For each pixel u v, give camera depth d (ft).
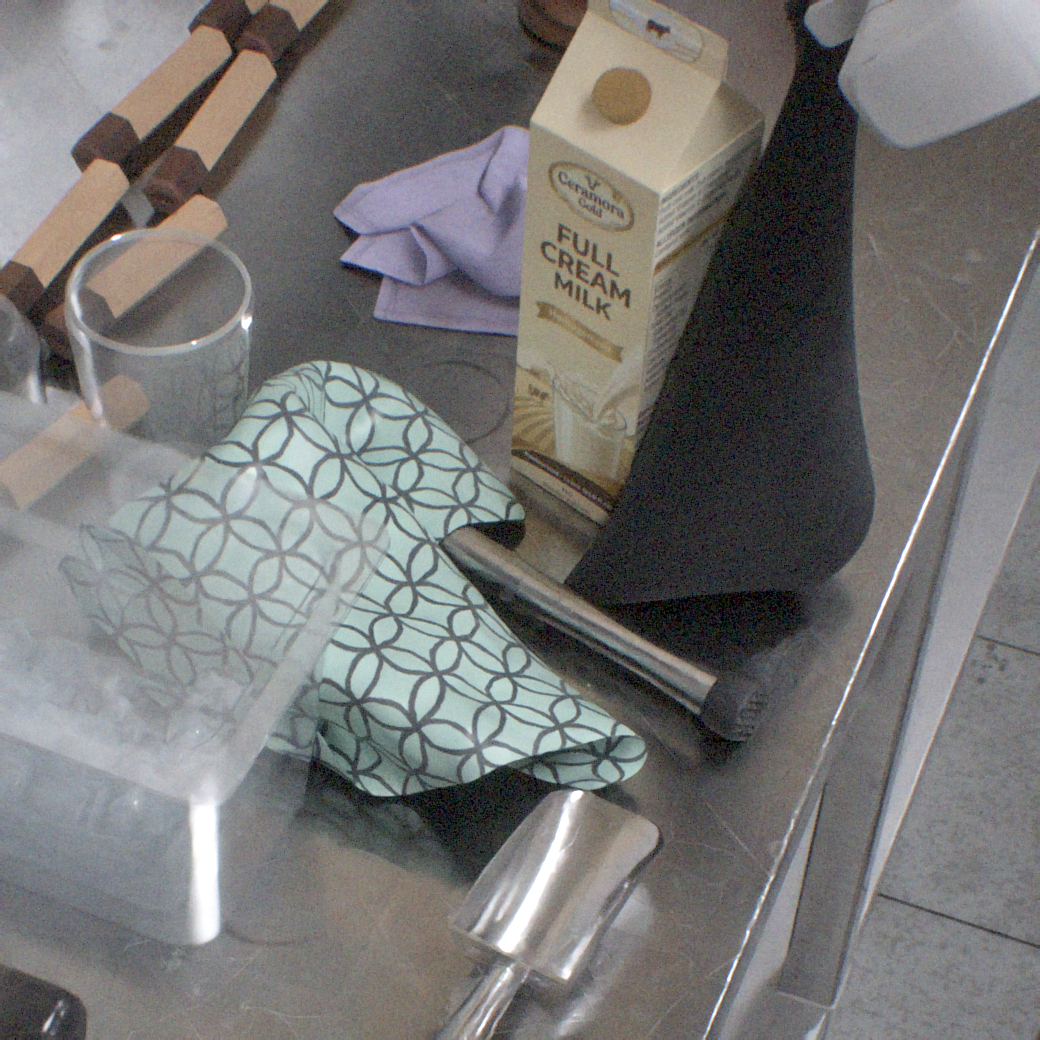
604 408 4.044
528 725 3.773
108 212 4.631
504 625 3.977
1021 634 7.604
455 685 3.788
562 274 3.924
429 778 3.811
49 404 4.393
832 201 3.637
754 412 3.812
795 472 3.902
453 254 4.525
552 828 3.777
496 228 4.598
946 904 7.022
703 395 3.815
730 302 3.723
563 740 3.771
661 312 3.873
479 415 4.382
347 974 3.703
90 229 4.595
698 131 3.692
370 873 3.809
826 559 4.052
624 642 3.983
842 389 3.856
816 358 3.782
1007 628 7.617
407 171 4.727
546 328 4.027
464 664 3.838
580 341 3.988
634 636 3.983
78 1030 2.300
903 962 6.909
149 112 4.765
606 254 3.827
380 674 3.773
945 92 3.112
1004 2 3.034
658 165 3.672
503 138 4.756
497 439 4.348
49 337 4.443
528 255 3.953
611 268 3.838
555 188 3.819
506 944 3.712
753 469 3.880
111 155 4.705
